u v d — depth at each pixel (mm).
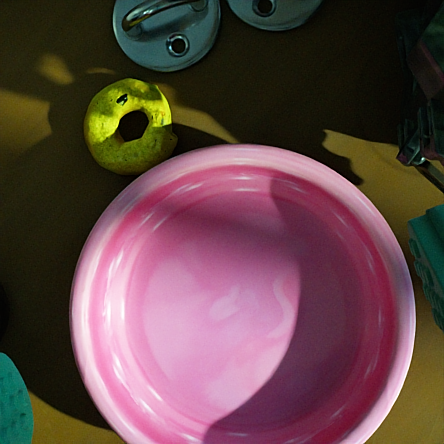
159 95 340
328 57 342
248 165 319
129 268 343
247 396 342
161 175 320
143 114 350
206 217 340
